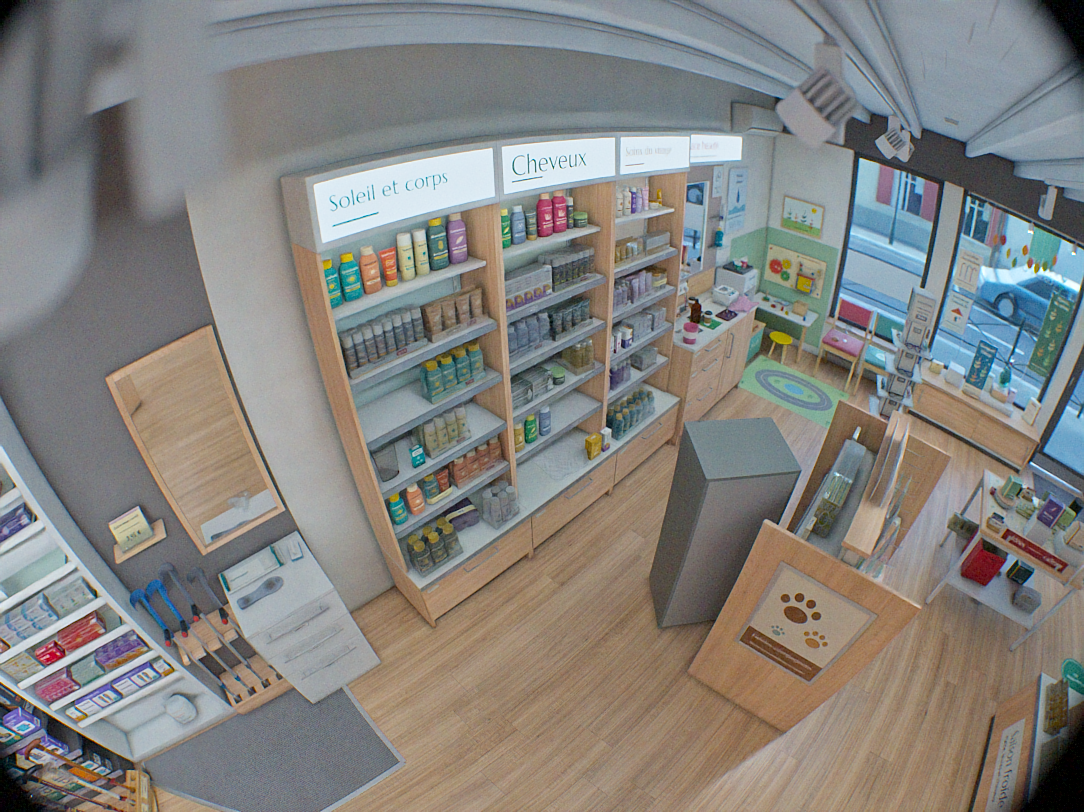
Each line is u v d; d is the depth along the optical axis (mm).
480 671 2336
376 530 2437
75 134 99
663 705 2094
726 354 3872
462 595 2598
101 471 1316
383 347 1869
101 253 1090
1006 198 2514
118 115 926
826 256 4453
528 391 2578
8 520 891
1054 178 1330
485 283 2135
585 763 1852
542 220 2289
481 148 1695
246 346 1669
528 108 2132
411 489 2246
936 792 1165
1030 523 1621
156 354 1372
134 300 1254
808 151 4052
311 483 2131
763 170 4323
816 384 4519
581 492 3069
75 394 1160
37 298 118
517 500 2819
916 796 1200
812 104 611
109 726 1407
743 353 4206
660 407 3526
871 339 4267
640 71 2536
